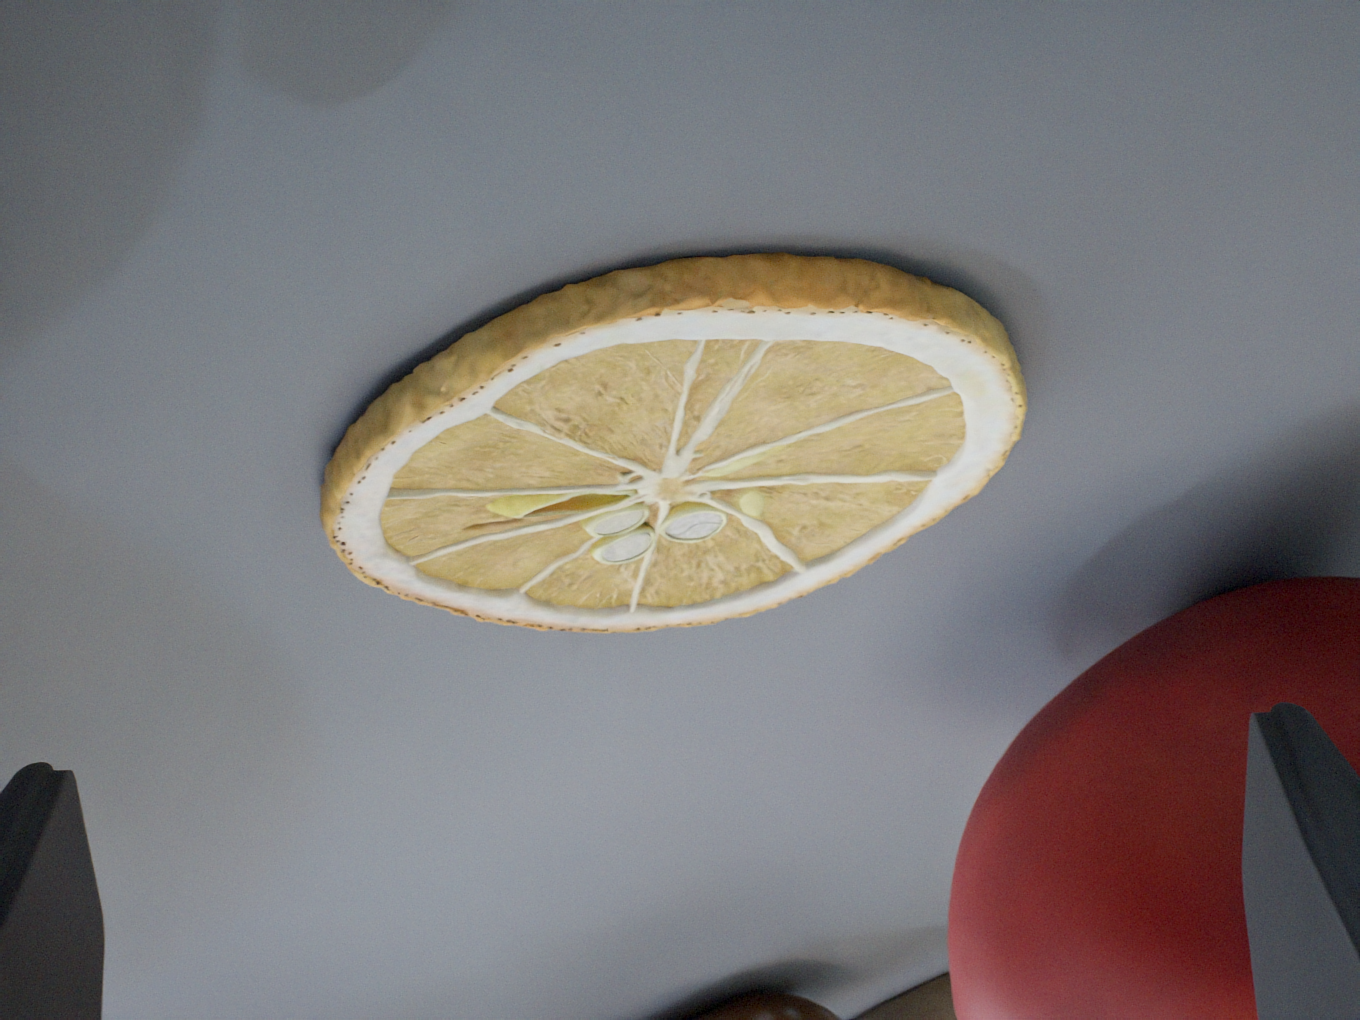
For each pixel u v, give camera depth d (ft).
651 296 0.516
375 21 0.428
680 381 0.553
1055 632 0.774
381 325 0.522
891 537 0.650
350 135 0.458
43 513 0.568
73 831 0.442
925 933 1.087
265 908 0.867
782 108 0.478
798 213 0.515
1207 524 0.718
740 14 0.448
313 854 0.825
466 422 0.549
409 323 0.524
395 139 0.462
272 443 0.560
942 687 0.800
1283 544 0.745
